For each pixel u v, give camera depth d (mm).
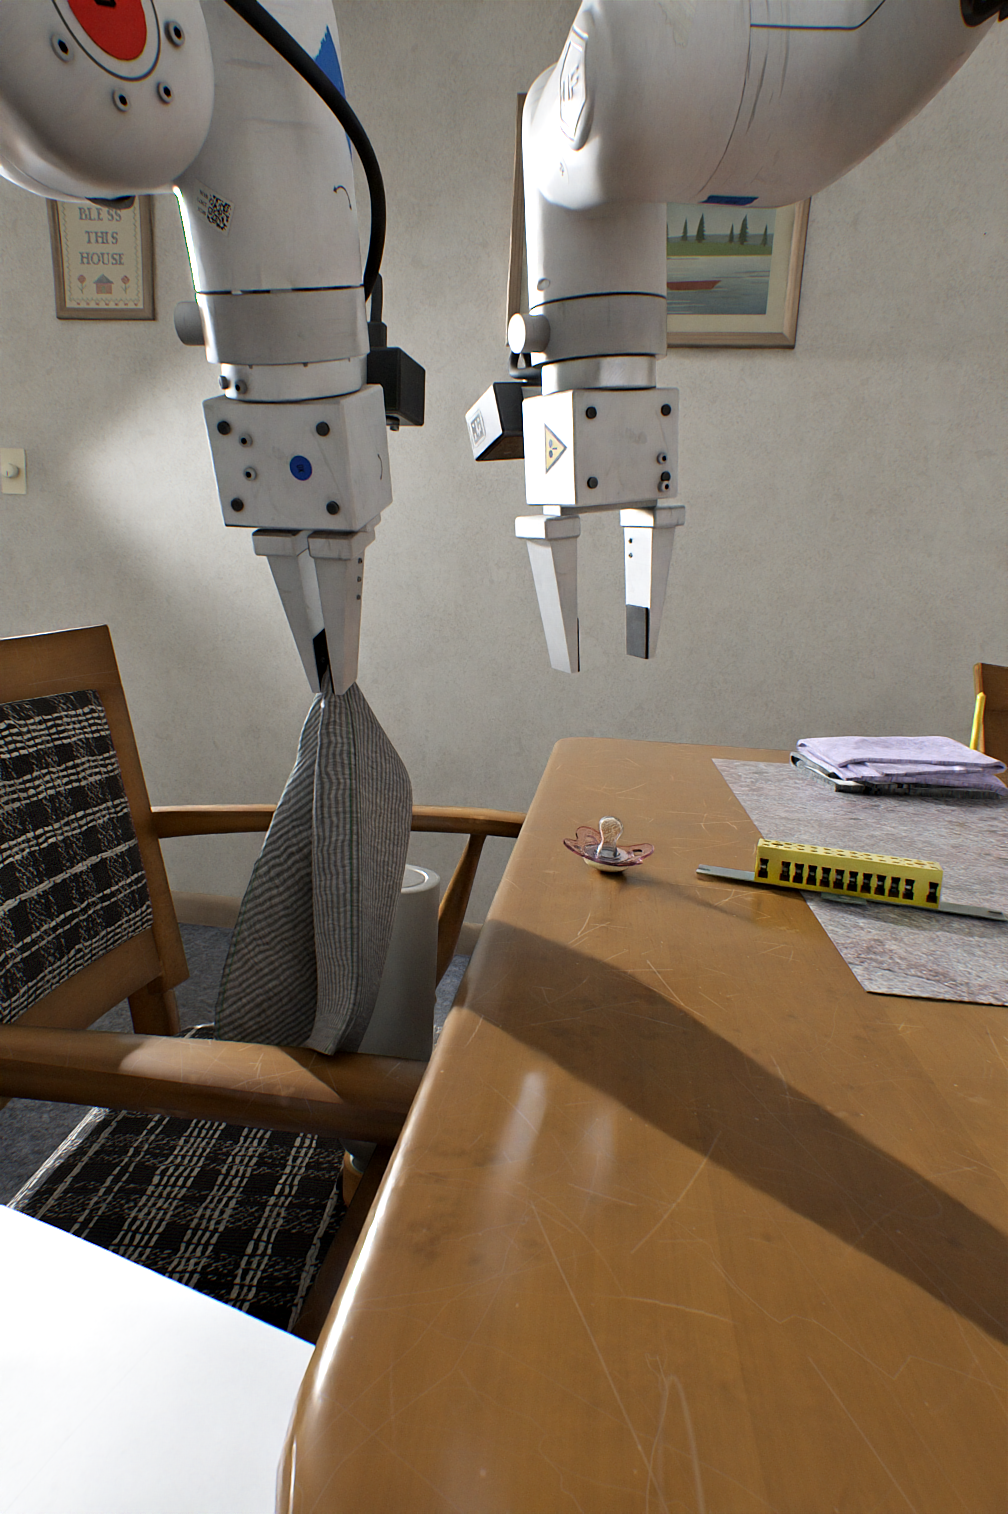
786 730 2080
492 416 545
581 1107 310
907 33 367
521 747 2198
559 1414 193
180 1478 231
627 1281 231
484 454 567
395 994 614
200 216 362
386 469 452
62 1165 707
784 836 696
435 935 634
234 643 2286
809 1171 280
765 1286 232
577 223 440
